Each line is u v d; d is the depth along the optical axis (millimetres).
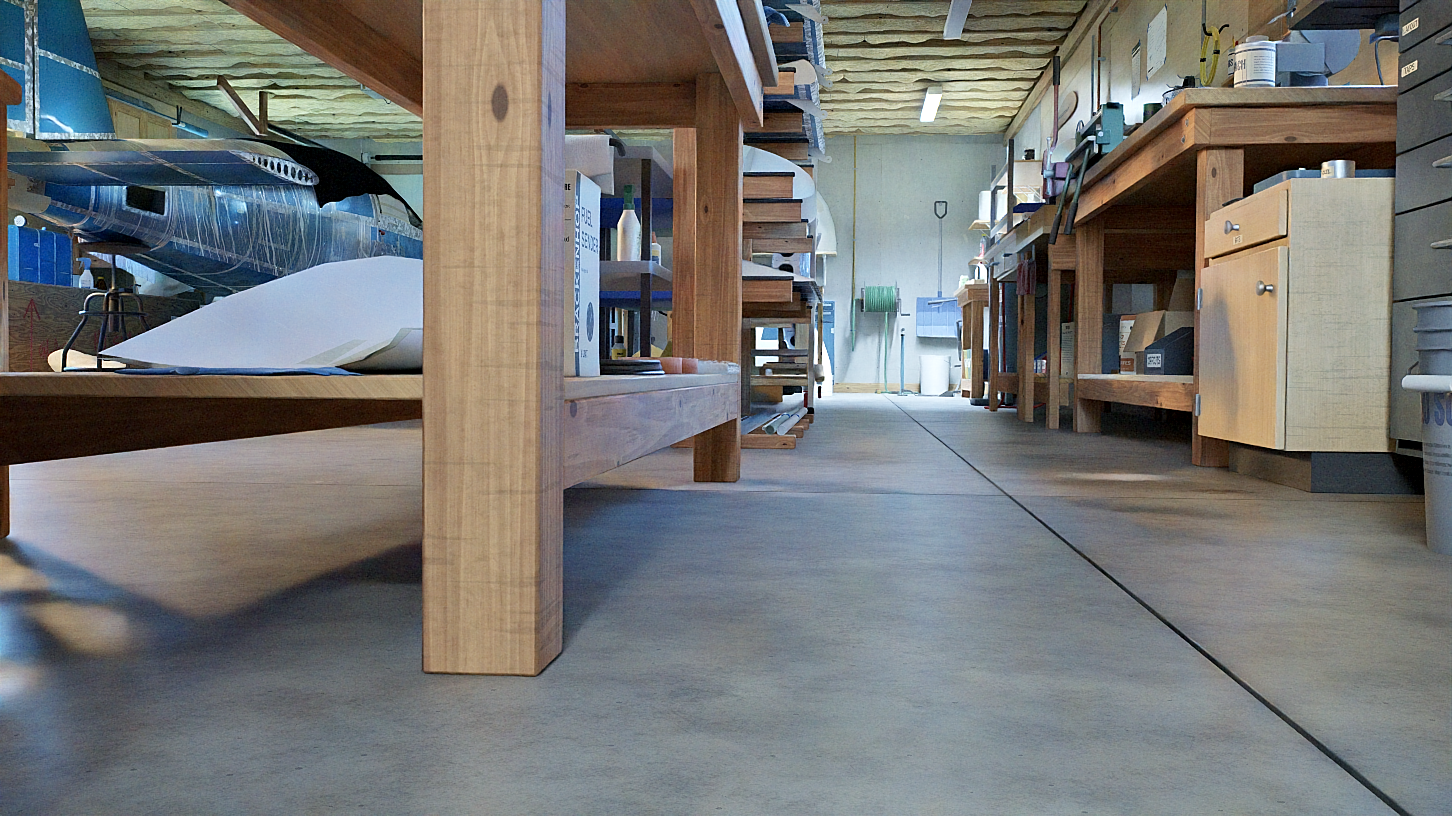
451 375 1023
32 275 8245
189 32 9621
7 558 1629
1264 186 2954
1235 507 2359
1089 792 756
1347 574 1584
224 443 4034
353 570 1552
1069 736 871
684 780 771
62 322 8146
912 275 13655
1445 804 741
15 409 1342
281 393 1129
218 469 3033
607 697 964
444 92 1018
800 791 753
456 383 1023
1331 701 971
